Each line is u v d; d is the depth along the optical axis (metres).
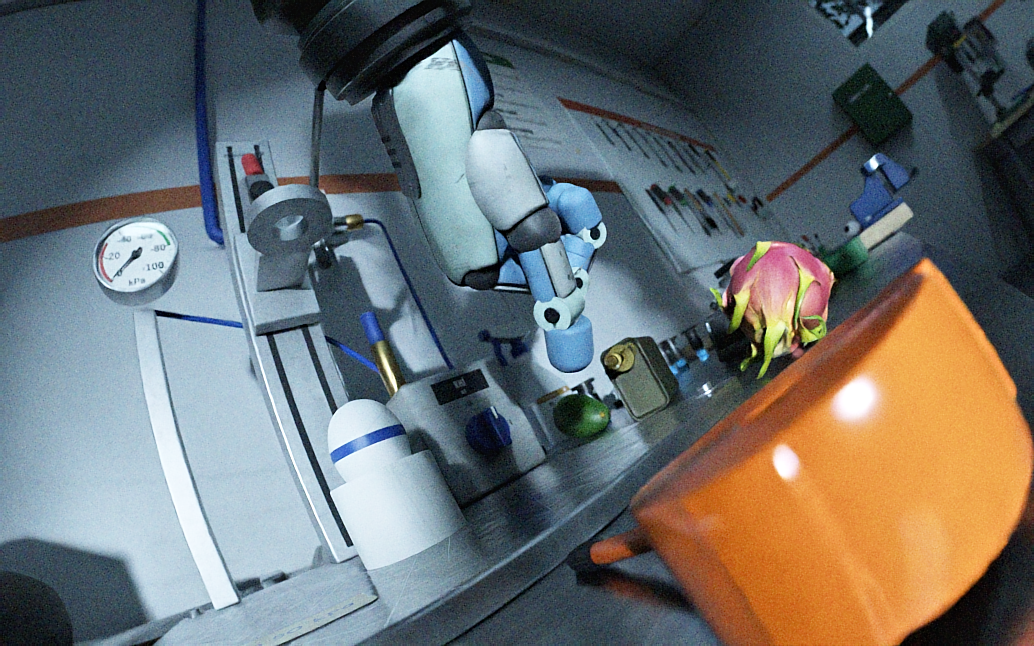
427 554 0.162
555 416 0.518
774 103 2.548
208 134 0.632
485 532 0.158
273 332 0.309
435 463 0.214
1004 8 1.031
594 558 0.092
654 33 2.765
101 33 0.606
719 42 2.701
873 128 1.980
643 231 1.384
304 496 0.272
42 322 0.377
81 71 0.544
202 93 0.651
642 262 1.272
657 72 3.158
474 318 0.817
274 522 0.465
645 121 2.117
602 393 0.899
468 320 0.807
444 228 0.139
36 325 0.369
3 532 0.232
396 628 0.083
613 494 0.136
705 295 1.409
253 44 0.868
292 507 0.488
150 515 0.376
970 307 0.086
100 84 0.566
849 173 2.285
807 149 2.466
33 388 0.338
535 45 1.787
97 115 0.542
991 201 1.561
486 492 0.304
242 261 0.301
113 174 0.529
